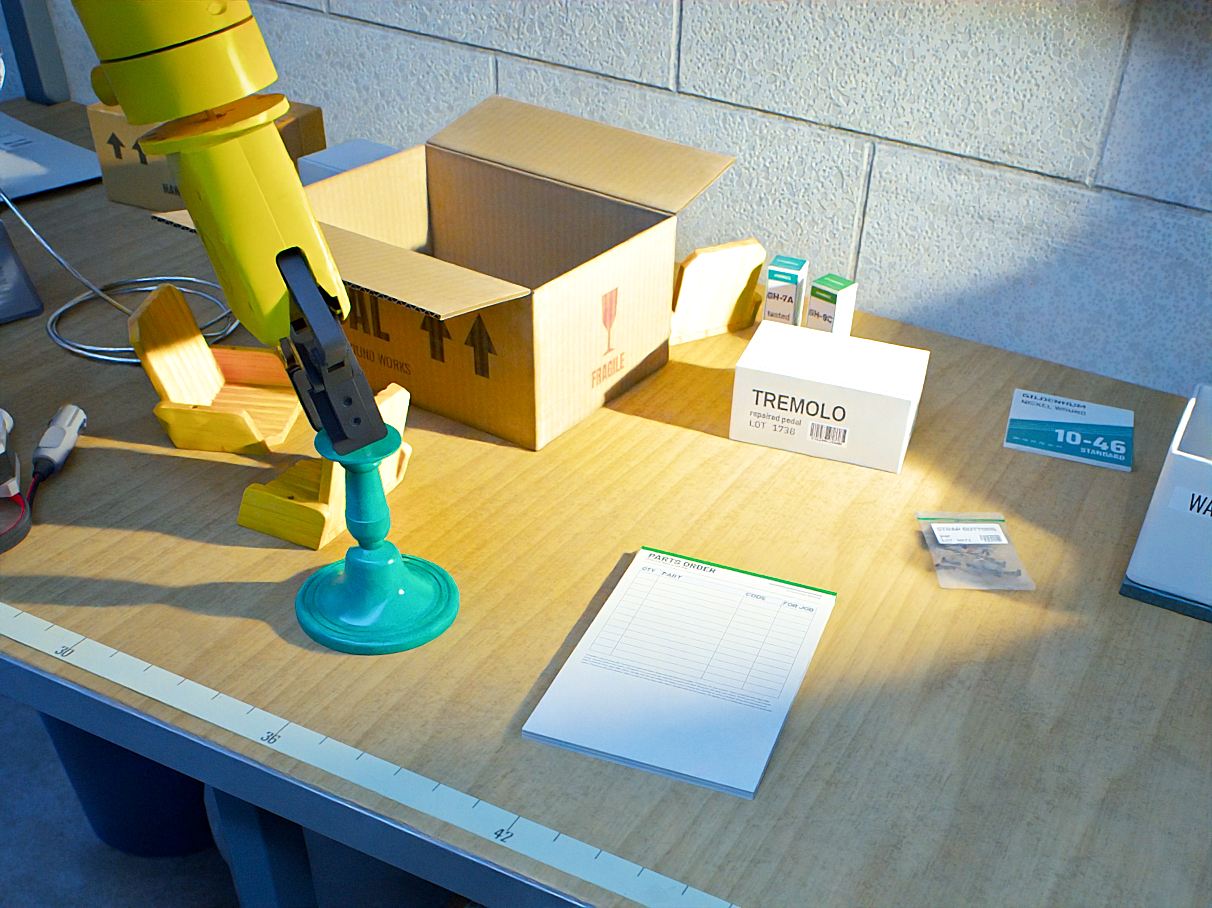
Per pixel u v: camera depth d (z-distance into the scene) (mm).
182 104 583
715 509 926
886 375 972
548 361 931
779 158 1172
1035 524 949
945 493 972
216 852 1779
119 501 869
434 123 1304
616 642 786
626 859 660
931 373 1129
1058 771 741
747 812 694
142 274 1146
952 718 769
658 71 1172
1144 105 1019
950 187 1122
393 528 873
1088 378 1149
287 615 790
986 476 997
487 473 937
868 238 1180
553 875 648
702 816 688
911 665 805
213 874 1749
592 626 797
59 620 768
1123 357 1144
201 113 640
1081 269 1115
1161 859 693
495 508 903
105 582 800
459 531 877
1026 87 1048
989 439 1044
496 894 660
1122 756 756
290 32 1314
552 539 879
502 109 1131
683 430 1012
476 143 1092
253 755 695
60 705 740
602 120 1224
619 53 1178
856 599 855
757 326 1173
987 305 1169
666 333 1077
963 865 677
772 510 932
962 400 1094
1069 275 1122
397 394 837
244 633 773
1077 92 1034
